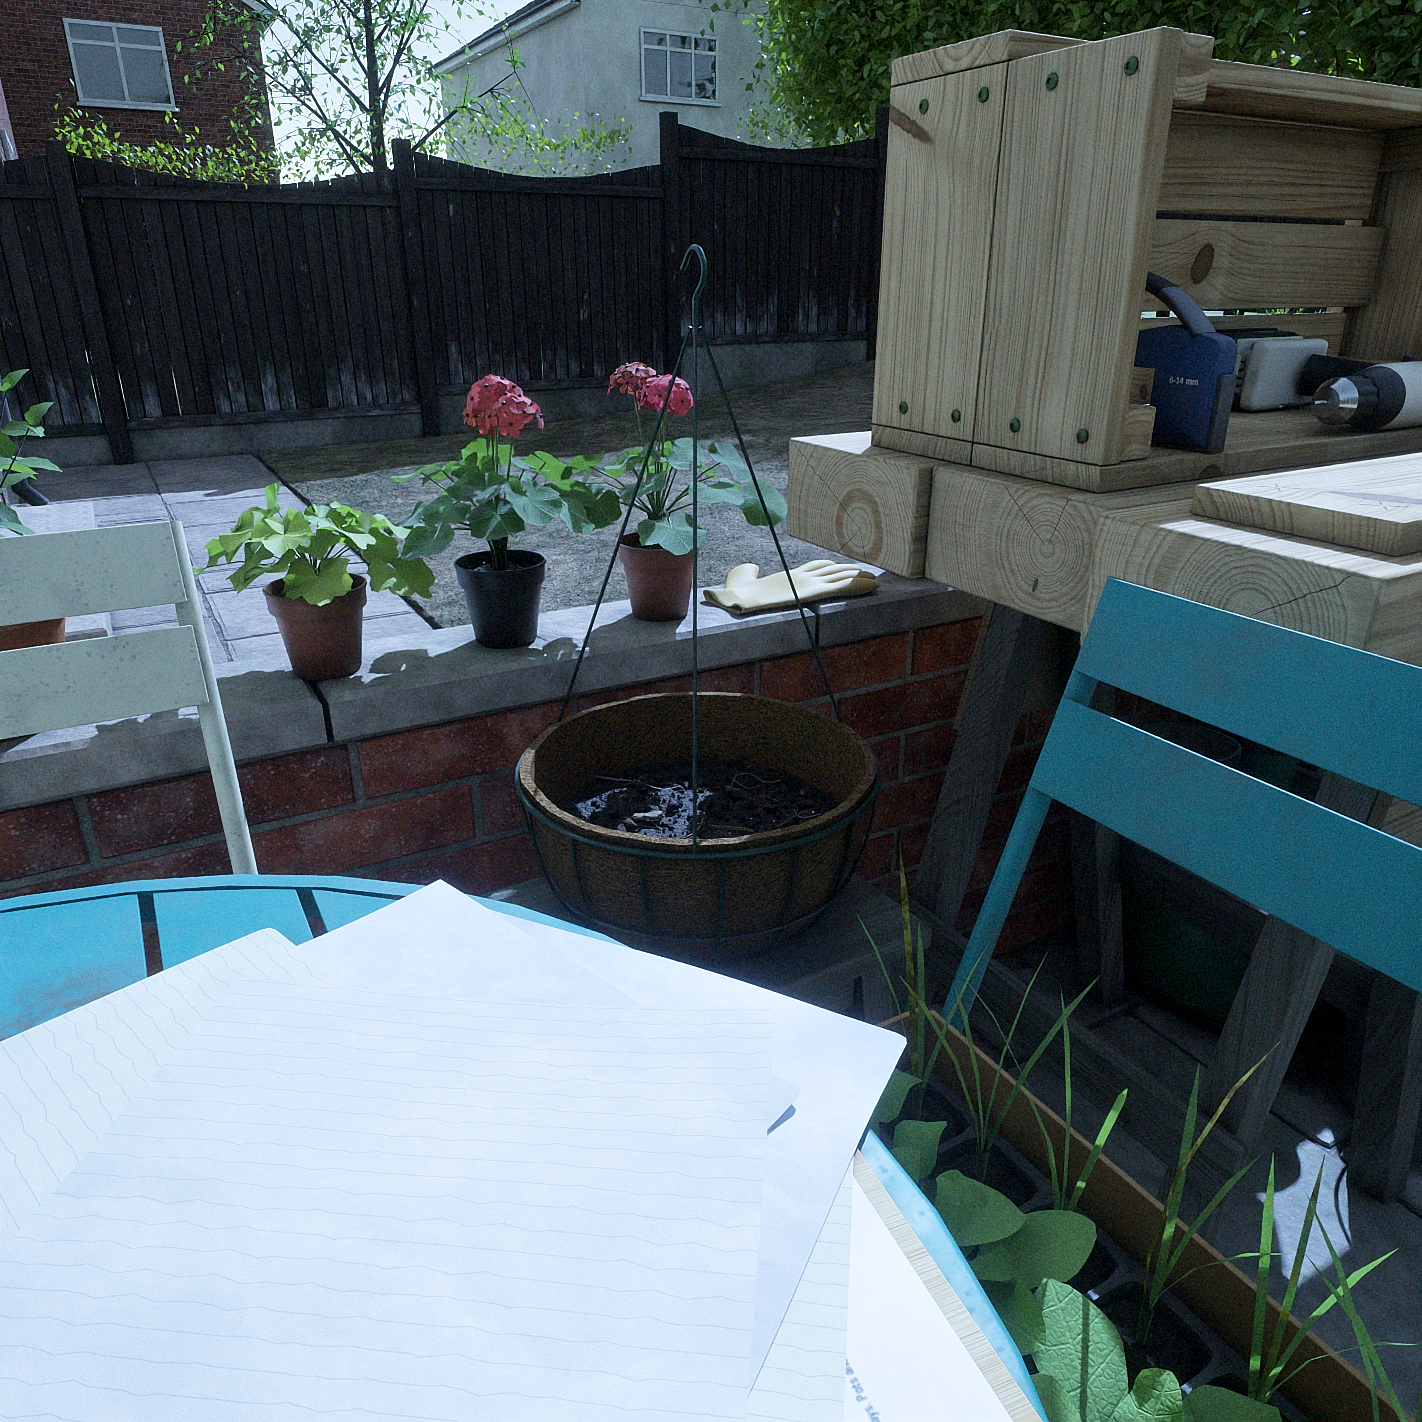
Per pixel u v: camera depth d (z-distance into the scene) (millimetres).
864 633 1238
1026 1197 576
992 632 1179
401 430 7188
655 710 1000
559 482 1030
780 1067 372
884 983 933
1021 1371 272
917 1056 598
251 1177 323
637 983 419
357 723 966
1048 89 753
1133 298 736
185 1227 306
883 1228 308
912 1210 319
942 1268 300
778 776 977
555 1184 319
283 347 6662
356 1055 377
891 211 920
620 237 7498
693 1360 268
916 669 1319
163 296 6253
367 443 7024
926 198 880
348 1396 258
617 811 906
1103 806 615
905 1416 258
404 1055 378
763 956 870
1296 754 527
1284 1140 1273
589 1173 323
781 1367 268
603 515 1062
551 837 797
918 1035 604
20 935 451
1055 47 799
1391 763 491
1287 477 739
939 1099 635
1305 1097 1341
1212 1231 965
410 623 3486
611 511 1065
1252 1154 1253
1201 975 1446
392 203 6676
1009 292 822
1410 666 489
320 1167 327
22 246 5860
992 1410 259
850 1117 348
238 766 939
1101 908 1415
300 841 990
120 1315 279
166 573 773
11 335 5956
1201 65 704
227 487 5704
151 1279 289
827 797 947
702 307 7999
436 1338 273
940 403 913
